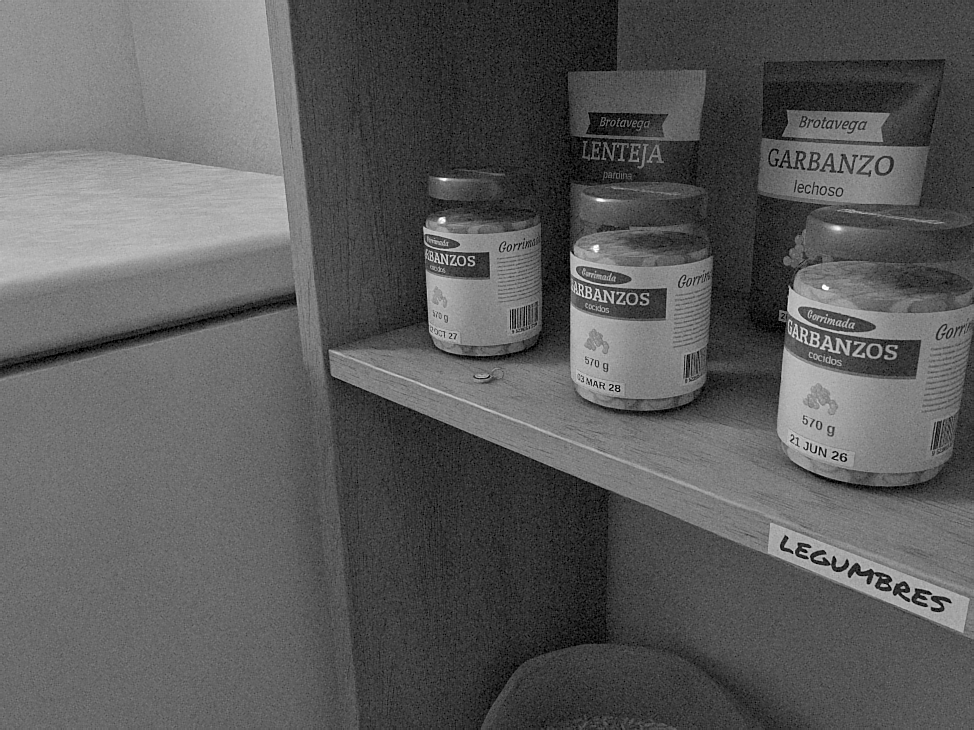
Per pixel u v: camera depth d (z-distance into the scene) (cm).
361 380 62.4
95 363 63.3
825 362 40.7
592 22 76.4
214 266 67.9
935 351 38.9
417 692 80.5
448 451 76.1
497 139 71.8
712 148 76.4
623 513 95.7
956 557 36.3
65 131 149.2
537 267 61.0
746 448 46.7
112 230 74.2
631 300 48.5
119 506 67.0
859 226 38.9
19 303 58.9
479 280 58.8
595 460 47.3
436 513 76.9
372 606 74.1
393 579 75.0
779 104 61.6
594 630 98.9
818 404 41.5
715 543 87.4
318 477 70.0
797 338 42.1
